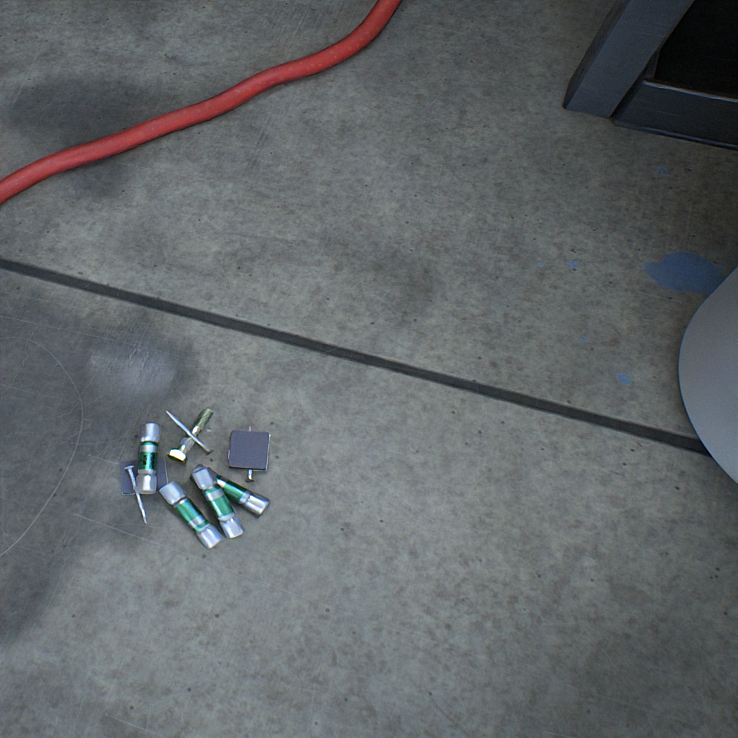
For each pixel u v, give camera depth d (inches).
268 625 22.95
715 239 28.24
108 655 22.71
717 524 23.85
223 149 30.64
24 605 23.38
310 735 21.67
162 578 23.61
